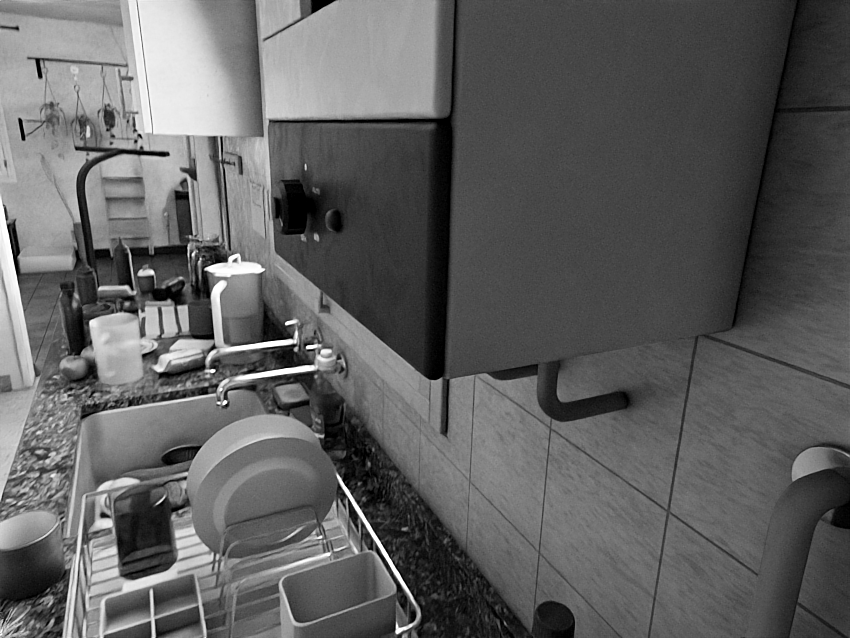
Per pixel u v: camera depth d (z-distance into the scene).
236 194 2.205
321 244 0.450
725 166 0.355
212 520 0.758
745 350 0.398
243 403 1.499
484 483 0.741
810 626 0.382
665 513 0.478
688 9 0.311
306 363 1.445
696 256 0.366
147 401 1.402
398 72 0.294
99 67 6.406
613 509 0.532
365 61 0.331
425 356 0.304
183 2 1.480
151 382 1.464
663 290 0.361
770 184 0.371
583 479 0.565
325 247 0.442
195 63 1.526
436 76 0.262
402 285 0.319
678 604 0.477
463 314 0.302
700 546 0.450
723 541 0.432
